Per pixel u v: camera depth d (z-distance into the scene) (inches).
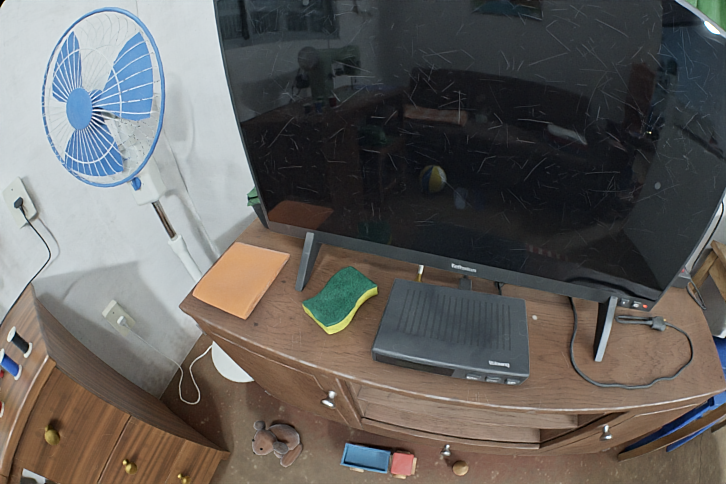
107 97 10.26
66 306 16.42
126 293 25.98
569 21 5.17
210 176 31.55
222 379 34.80
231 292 17.04
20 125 7.18
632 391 8.97
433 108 9.71
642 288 9.94
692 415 9.78
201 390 32.88
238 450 26.33
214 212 36.50
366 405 23.75
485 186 11.03
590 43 5.29
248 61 10.73
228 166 29.39
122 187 23.71
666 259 8.23
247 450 26.52
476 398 11.26
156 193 19.84
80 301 18.58
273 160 14.67
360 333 14.82
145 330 29.16
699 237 6.38
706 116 3.59
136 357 27.03
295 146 13.46
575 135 7.83
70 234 16.99
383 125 11.02
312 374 15.31
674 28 2.55
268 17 8.81
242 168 28.96
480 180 10.95
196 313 16.03
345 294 15.84
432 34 7.67
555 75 6.80
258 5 8.41
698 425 7.38
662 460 13.33
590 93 6.51
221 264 19.33
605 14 4.19
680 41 2.71
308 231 17.66
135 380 26.20
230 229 37.94
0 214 6.92
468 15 6.68
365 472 25.04
